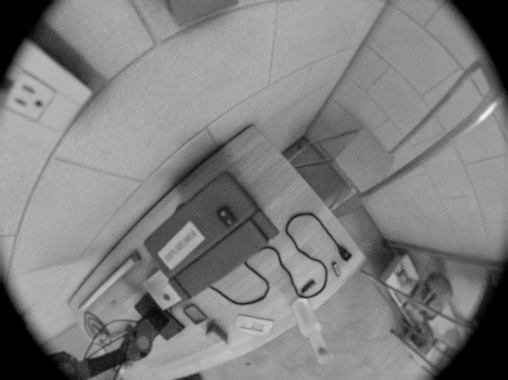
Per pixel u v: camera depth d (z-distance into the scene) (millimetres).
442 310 374
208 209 174
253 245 166
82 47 53
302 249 367
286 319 325
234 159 415
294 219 382
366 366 812
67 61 51
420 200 599
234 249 165
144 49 100
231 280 353
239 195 177
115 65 91
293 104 541
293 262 360
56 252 157
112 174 197
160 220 385
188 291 154
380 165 529
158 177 320
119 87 113
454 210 387
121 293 334
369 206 1150
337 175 1315
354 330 980
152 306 322
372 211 1146
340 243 366
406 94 391
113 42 72
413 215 700
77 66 61
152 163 266
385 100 502
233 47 174
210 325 322
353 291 1088
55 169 99
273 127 617
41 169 81
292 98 485
